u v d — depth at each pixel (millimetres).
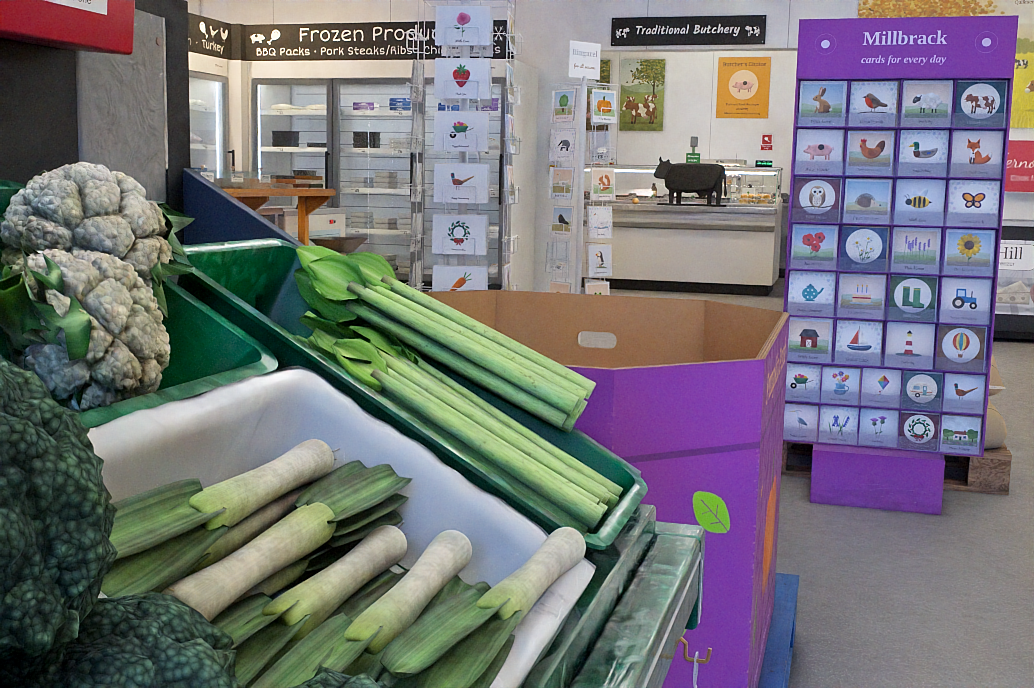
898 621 2944
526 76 9519
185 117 1269
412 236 3962
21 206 853
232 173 5888
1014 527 3792
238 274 1090
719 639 1861
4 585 353
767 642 2403
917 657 2719
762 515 2015
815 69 3942
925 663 2686
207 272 1034
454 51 4112
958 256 3908
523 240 9727
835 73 3925
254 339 935
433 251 3882
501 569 876
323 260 1114
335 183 9691
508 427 1074
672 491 1775
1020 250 8343
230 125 9809
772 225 11462
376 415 942
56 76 1063
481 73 3796
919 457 3927
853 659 2700
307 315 1020
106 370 744
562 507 952
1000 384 4392
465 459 912
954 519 3870
